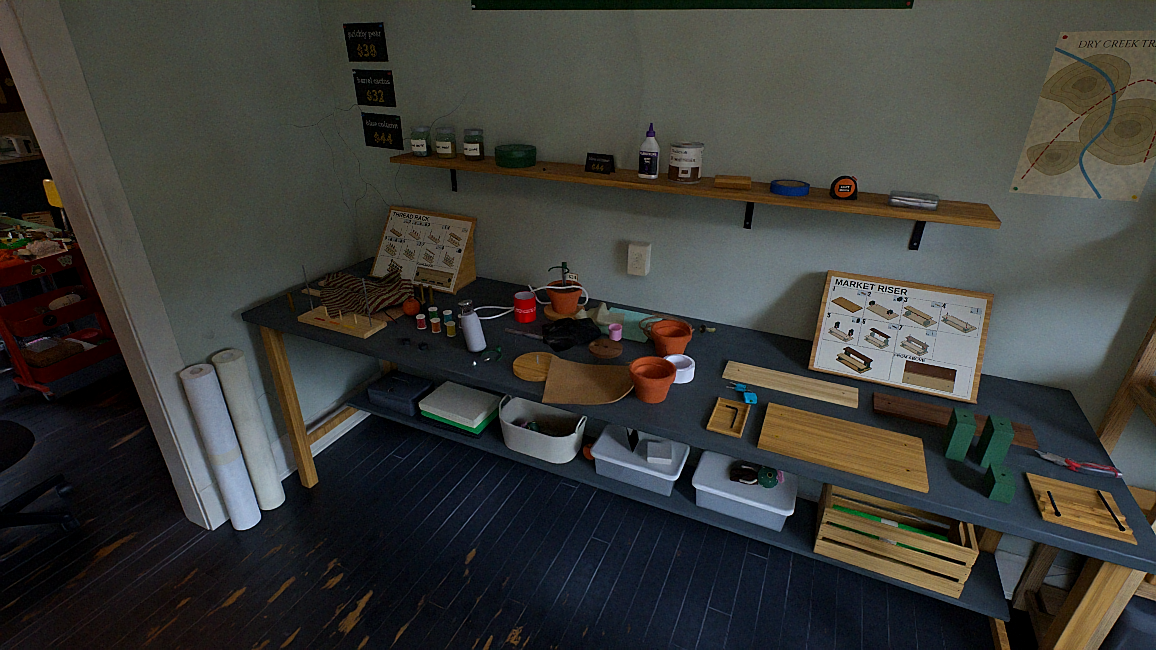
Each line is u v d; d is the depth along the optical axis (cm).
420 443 278.0
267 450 229.1
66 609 196.1
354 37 227.3
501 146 207.8
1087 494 128.5
